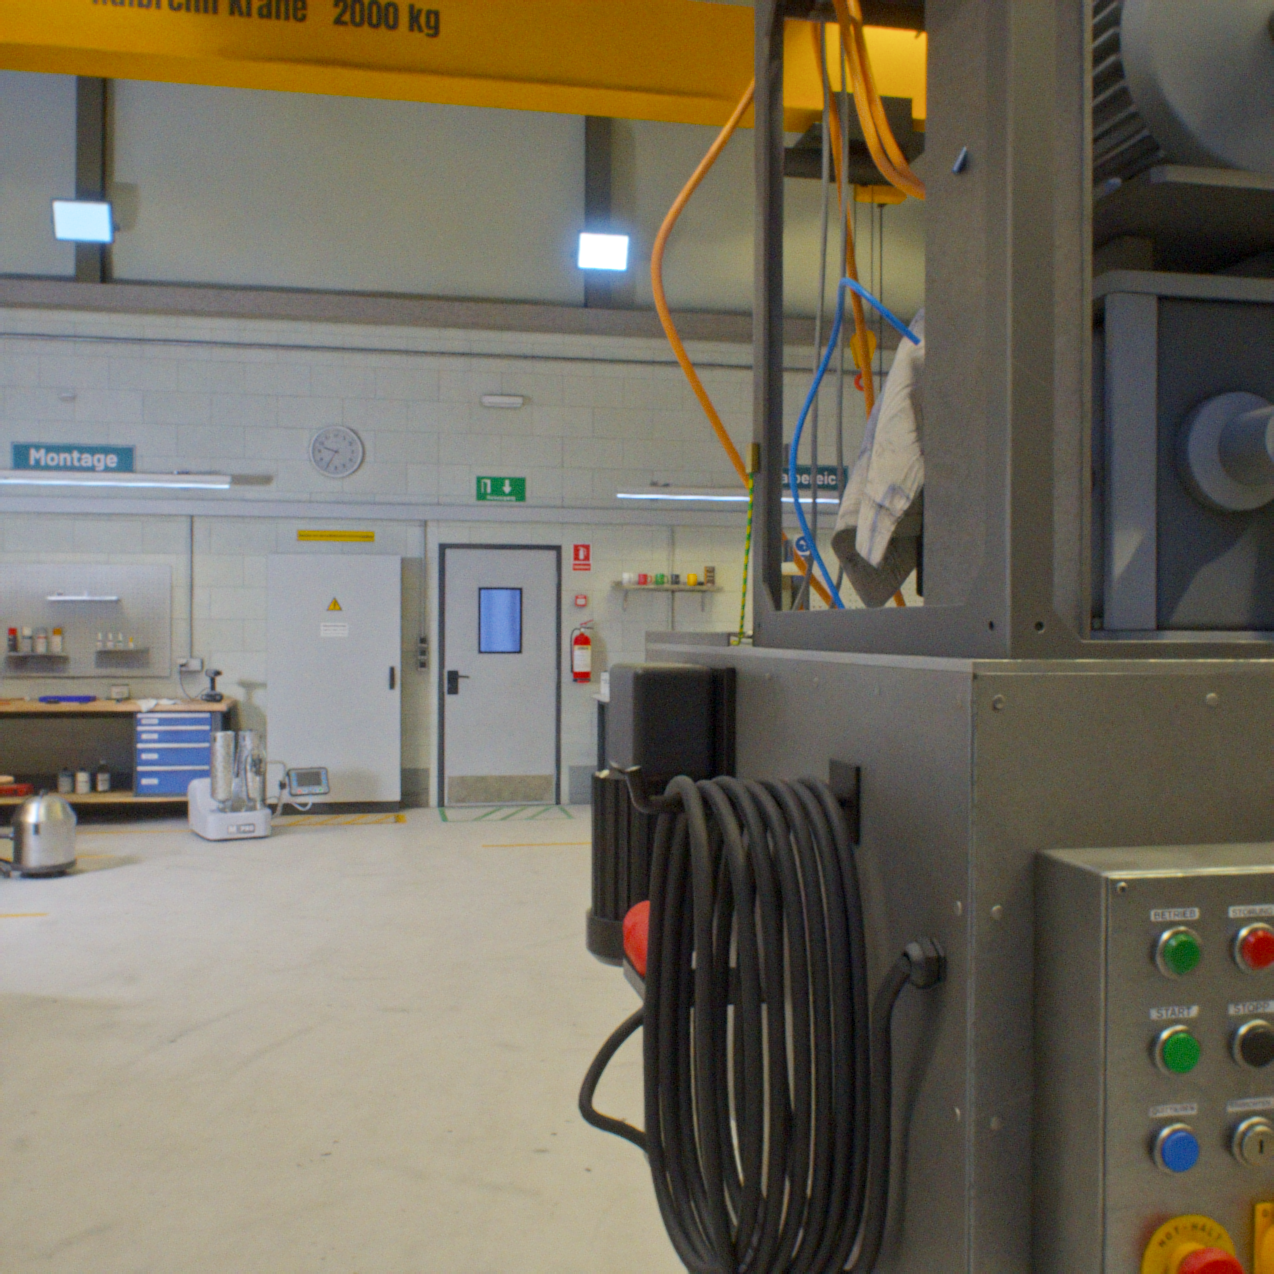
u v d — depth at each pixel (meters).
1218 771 0.849
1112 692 0.834
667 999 1.079
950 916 0.845
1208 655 0.847
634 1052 4.476
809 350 11.155
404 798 10.505
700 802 0.976
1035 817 0.824
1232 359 1.123
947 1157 0.847
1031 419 0.823
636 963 1.244
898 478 1.200
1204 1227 0.753
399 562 10.199
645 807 0.994
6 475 9.445
